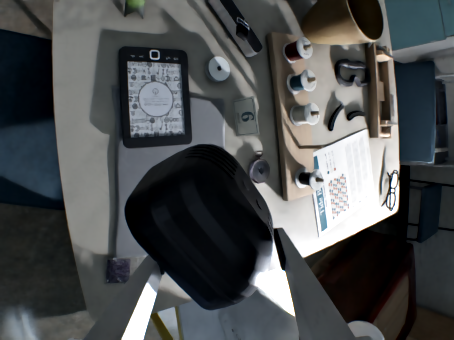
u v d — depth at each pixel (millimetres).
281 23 574
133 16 416
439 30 1460
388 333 1506
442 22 1429
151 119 433
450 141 1906
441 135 1830
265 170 552
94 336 87
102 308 413
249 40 489
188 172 139
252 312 656
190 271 137
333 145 673
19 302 920
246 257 144
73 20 370
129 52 410
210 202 136
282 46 551
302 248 639
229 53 511
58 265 1007
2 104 530
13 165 551
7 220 903
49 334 979
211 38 490
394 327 1550
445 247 1990
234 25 477
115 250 421
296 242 627
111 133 413
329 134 667
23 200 566
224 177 150
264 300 684
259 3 542
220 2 458
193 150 163
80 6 372
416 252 2242
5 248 898
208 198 136
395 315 1523
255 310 656
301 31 606
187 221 129
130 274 437
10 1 845
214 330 696
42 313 968
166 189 132
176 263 136
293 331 552
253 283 146
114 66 408
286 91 561
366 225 783
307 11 615
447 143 1883
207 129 494
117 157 417
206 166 146
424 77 901
